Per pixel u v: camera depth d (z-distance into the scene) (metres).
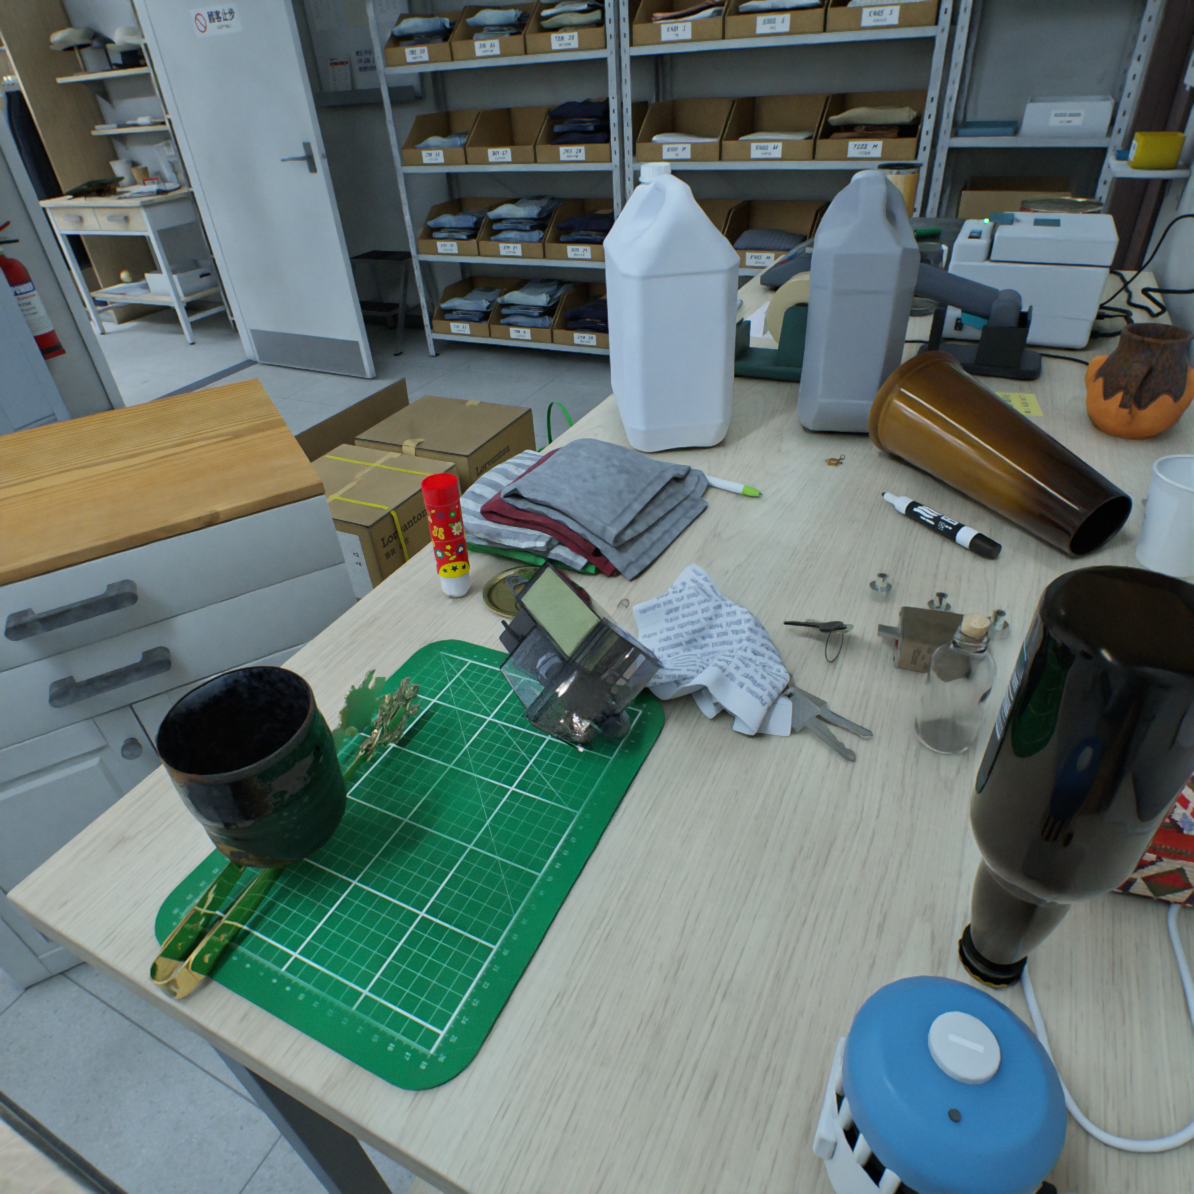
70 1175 0.209
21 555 1.045
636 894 0.438
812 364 0.870
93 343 3.457
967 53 2.806
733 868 0.448
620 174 3.208
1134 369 0.812
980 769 0.324
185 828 0.496
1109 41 2.628
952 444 0.745
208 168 3.676
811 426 0.912
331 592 1.273
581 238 3.495
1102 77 2.689
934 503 0.779
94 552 1.059
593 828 0.474
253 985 0.404
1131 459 0.832
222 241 3.900
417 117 3.635
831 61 3.023
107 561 1.073
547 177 3.801
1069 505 0.656
